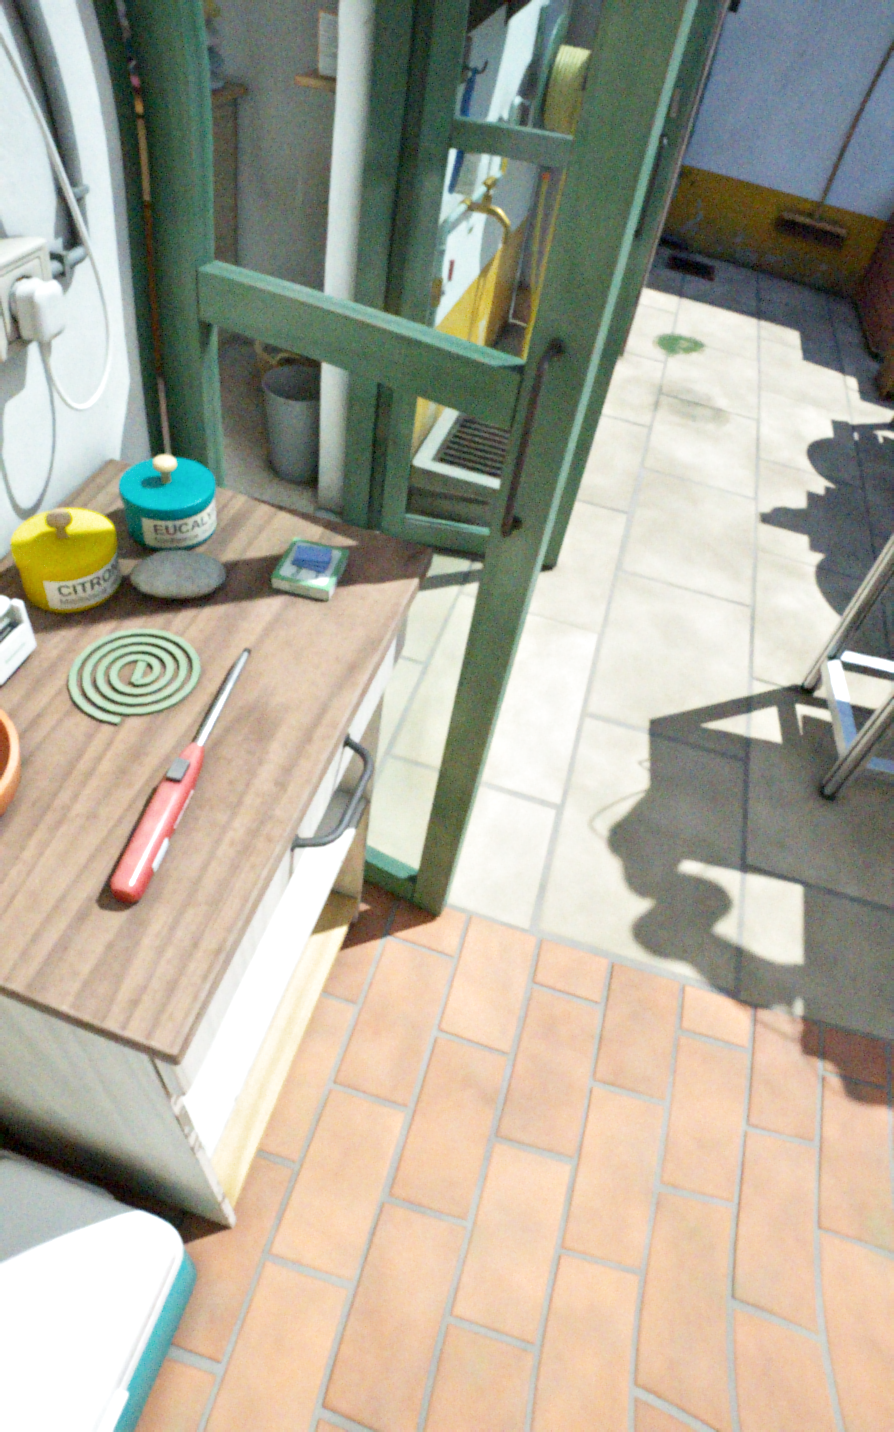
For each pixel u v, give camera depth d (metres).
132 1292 0.848
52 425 0.824
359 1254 1.177
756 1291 1.205
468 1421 1.062
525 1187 1.275
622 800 1.830
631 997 1.520
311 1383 1.063
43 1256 0.859
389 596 0.845
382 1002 1.450
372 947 1.516
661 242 4.560
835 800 1.916
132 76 2.123
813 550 2.618
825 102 3.868
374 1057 1.384
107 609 0.776
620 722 1.992
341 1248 1.178
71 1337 0.822
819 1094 1.438
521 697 1.998
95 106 0.717
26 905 0.570
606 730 1.966
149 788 0.650
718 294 4.118
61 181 0.653
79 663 0.722
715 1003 1.533
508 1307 1.152
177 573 0.778
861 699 2.167
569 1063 1.423
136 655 0.737
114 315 0.862
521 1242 1.217
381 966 1.494
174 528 0.821
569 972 1.536
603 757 1.907
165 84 0.743
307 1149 1.273
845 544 2.671
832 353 3.824
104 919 0.572
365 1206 1.225
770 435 3.118
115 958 0.555
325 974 1.371
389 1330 1.112
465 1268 1.182
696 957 1.594
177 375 0.980
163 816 0.605
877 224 4.161
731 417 3.169
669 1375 1.124
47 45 0.638
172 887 0.596
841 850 1.820
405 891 1.554
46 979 0.537
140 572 0.771
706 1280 1.207
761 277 4.449
